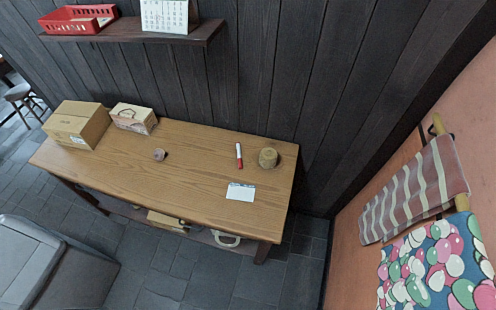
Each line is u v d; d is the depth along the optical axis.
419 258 0.445
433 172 0.472
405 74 0.601
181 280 1.396
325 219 1.637
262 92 0.835
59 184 1.769
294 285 1.386
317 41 0.612
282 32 0.619
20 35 0.842
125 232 1.564
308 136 0.966
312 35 0.601
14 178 1.790
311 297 1.339
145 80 0.926
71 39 0.620
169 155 0.977
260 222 0.817
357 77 0.669
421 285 0.401
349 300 0.930
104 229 1.568
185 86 0.904
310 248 1.524
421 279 0.411
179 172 0.930
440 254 0.385
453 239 0.365
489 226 0.375
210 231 1.402
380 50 0.570
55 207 1.645
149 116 0.993
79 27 0.581
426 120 0.683
